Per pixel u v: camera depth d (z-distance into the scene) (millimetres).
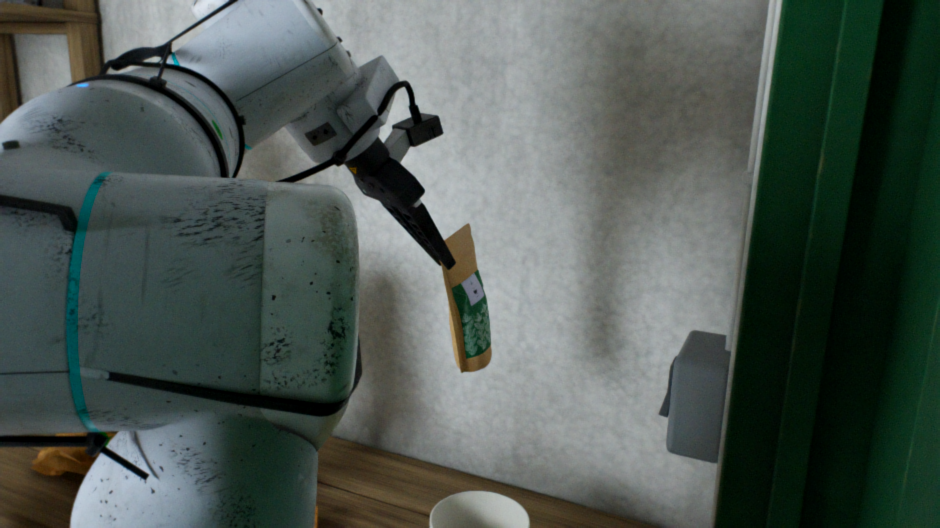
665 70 1024
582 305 1150
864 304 393
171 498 287
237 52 579
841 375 405
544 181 1134
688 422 545
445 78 1169
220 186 271
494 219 1184
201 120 396
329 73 607
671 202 1058
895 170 374
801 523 431
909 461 283
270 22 579
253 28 580
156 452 278
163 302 241
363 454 1349
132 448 293
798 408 405
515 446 1256
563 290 1158
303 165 1324
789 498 417
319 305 254
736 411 434
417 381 1316
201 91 480
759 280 413
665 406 579
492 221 1186
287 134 1325
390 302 1305
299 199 273
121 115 342
